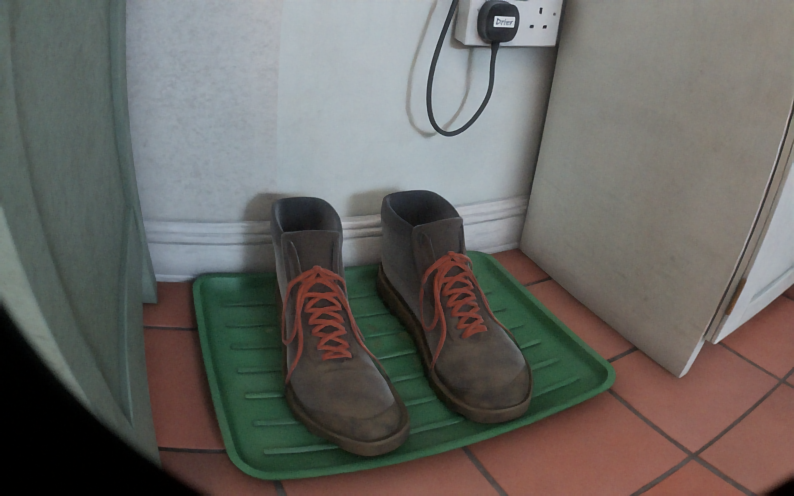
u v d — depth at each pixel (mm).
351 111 646
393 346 525
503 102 762
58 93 232
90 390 129
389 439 335
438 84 702
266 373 422
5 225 106
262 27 571
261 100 584
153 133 516
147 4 496
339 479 298
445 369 455
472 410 403
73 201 236
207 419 322
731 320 466
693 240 522
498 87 752
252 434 323
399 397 408
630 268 598
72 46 272
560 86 756
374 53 649
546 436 398
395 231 560
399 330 554
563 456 366
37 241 134
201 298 496
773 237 457
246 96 573
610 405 448
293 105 605
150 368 358
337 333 427
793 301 634
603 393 471
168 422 292
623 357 541
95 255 263
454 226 551
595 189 673
